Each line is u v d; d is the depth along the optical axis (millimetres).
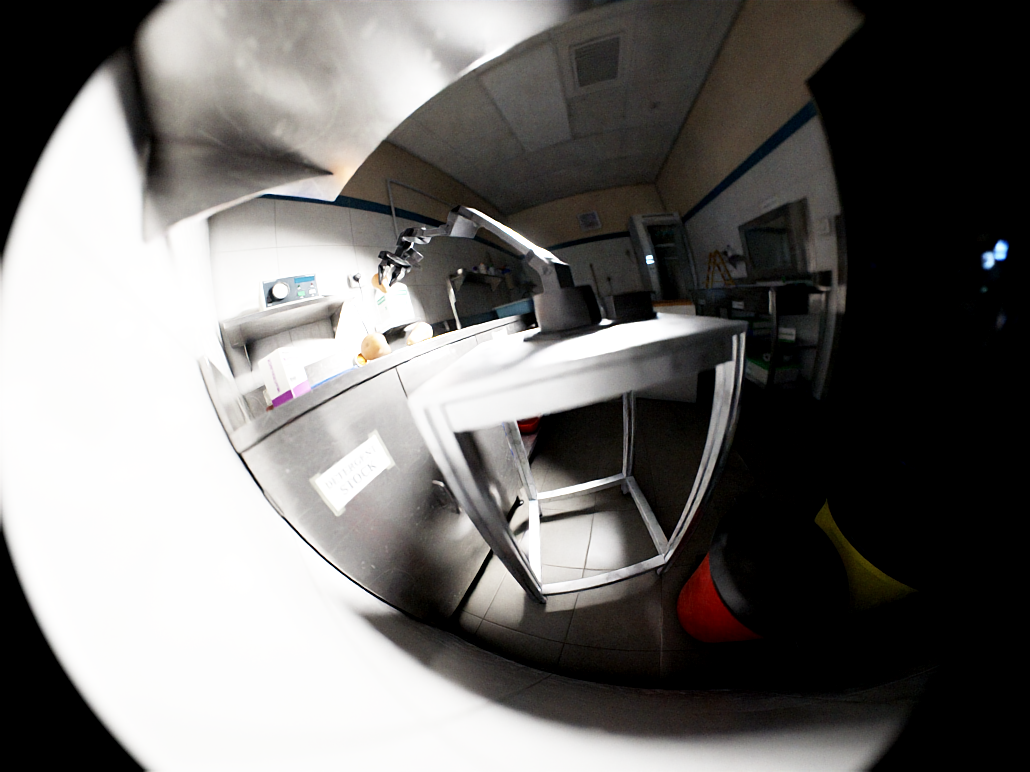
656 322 281
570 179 1971
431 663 93
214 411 97
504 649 336
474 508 287
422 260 1283
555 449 1378
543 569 628
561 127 942
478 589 586
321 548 202
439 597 392
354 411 334
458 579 479
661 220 1808
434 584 397
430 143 942
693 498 304
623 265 2729
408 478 428
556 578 574
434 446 247
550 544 735
